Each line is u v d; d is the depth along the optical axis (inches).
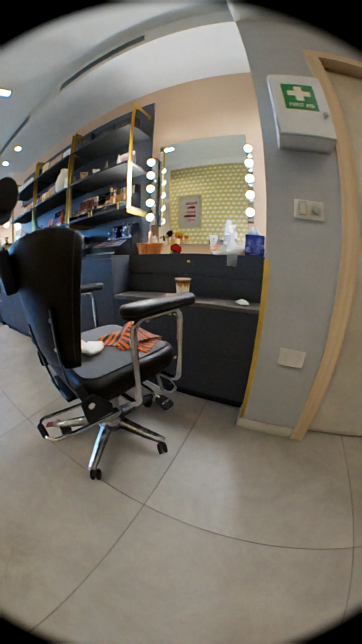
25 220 81.14
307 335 28.66
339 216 20.48
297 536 15.59
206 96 34.26
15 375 54.24
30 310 19.05
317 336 27.90
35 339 22.50
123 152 52.13
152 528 19.80
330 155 16.99
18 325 87.65
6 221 16.94
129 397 26.26
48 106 33.06
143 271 51.76
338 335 25.68
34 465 26.63
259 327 31.98
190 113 39.07
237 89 29.54
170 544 17.42
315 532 15.12
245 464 30.72
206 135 40.96
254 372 34.82
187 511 22.73
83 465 29.39
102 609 6.35
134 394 51.33
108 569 12.61
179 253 46.74
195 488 26.76
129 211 49.30
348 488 20.14
